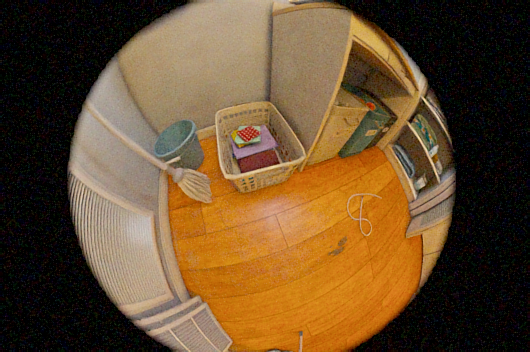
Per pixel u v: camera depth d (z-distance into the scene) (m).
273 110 0.687
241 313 0.369
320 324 0.283
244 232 0.594
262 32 0.307
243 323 0.328
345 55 0.147
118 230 0.198
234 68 0.502
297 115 0.538
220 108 0.731
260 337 0.260
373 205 0.630
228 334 0.262
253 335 0.271
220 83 0.565
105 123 0.103
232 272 0.494
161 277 0.301
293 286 0.454
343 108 0.361
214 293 0.425
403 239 0.454
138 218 0.348
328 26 0.093
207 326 0.241
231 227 0.605
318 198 0.671
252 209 0.649
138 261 0.232
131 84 0.237
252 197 0.679
